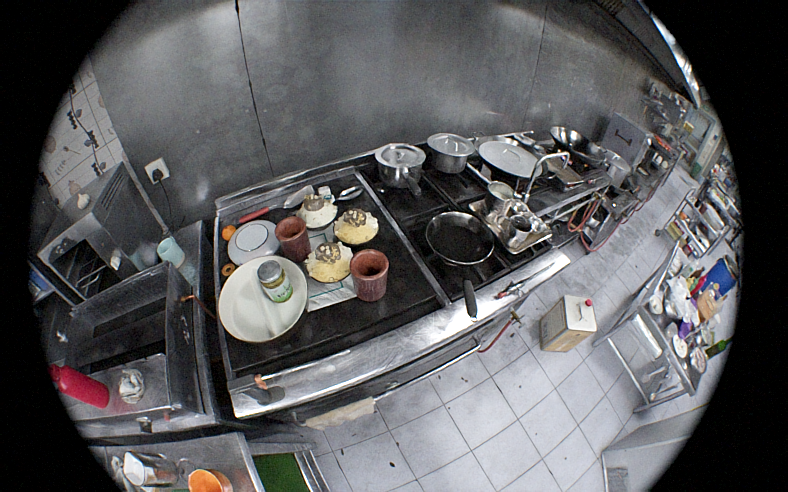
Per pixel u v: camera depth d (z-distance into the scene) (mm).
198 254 856
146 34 396
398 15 769
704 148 3139
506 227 897
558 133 1588
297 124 982
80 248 572
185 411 429
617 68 1388
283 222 785
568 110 1585
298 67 802
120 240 567
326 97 948
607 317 1559
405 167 941
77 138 444
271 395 554
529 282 781
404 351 653
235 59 664
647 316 942
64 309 559
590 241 2080
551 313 1443
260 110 863
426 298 757
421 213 976
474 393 1326
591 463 888
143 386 373
